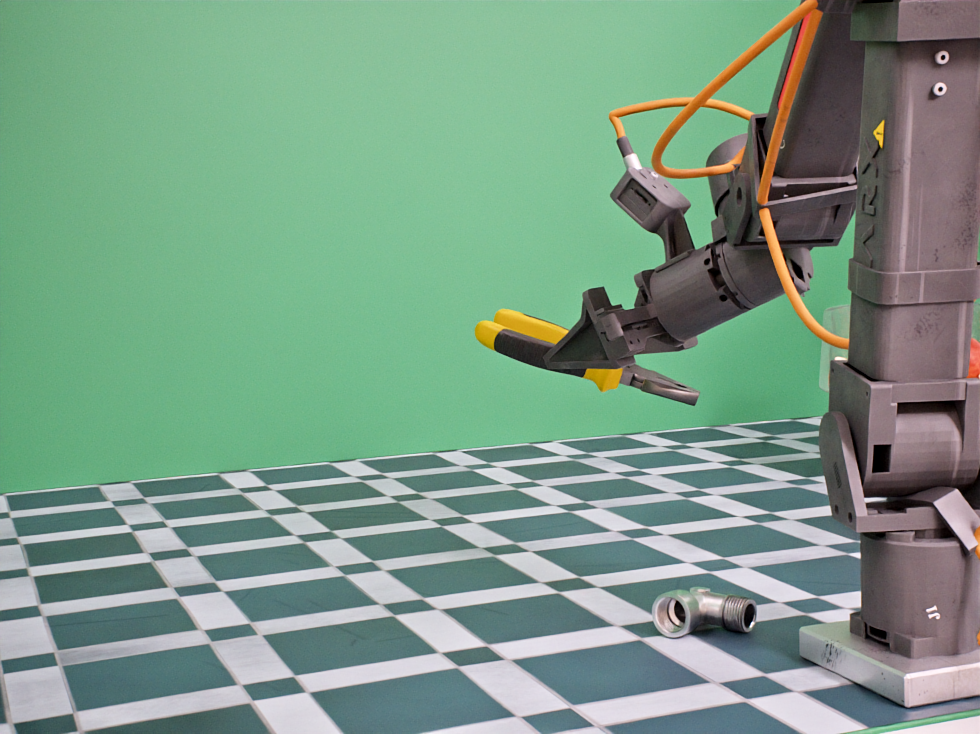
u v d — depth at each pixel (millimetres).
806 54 767
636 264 1596
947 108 705
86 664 814
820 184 891
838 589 927
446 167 1497
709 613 839
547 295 1556
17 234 1339
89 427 1379
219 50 1396
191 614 909
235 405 1432
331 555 1057
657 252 1605
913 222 717
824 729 680
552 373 1567
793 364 1689
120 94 1364
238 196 1415
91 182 1360
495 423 1545
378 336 1484
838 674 757
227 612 911
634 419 1612
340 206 1456
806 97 838
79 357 1369
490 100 1510
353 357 1475
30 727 716
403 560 1035
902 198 713
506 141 1522
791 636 827
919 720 693
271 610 912
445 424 1522
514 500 1245
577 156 1556
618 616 875
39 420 1360
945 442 742
